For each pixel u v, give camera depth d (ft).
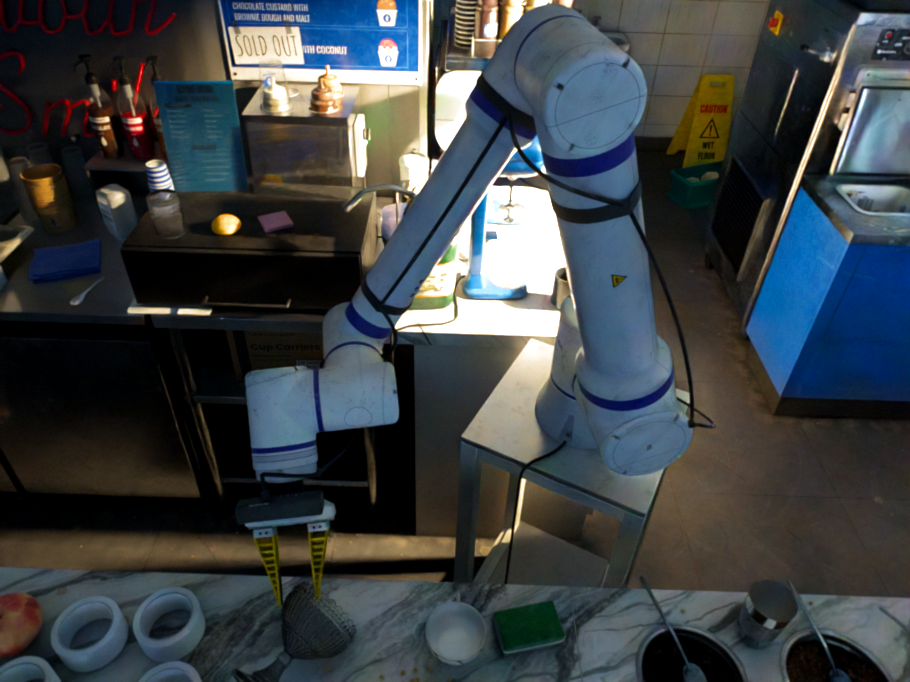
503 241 6.847
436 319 5.823
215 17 6.572
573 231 2.964
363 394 3.421
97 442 6.977
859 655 3.656
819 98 8.118
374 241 6.602
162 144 6.807
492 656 3.573
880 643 3.669
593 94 2.460
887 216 7.550
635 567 7.342
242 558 7.335
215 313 5.962
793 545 7.597
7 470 7.336
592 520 7.804
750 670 3.542
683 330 10.596
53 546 7.404
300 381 3.431
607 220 2.863
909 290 7.700
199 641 3.602
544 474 4.448
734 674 3.575
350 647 3.595
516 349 5.870
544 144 2.757
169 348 6.524
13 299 6.064
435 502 7.219
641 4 13.958
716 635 3.686
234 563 7.286
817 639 3.728
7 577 3.871
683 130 15.187
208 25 6.619
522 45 2.770
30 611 3.494
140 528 7.603
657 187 14.412
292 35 6.631
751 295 9.789
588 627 3.707
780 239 8.894
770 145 9.344
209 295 5.886
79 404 6.636
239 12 6.518
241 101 7.080
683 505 7.994
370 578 7.179
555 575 6.087
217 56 6.801
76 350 6.199
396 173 7.542
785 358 8.664
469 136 3.143
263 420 3.372
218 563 7.282
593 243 2.957
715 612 3.789
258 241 5.744
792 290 8.540
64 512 7.749
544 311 5.943
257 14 6.525
